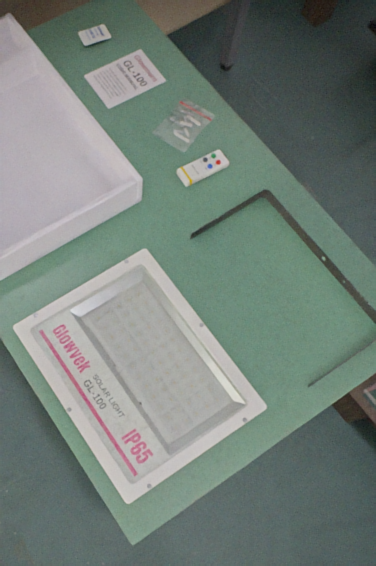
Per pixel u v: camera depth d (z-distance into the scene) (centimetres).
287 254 76.0
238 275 74.8
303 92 161.4
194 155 81.2
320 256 75.1
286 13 171.6
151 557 119.0
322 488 124.3
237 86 161.8
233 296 73.8
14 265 72.6
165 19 138.5
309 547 120.1
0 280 74.1
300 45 167.4
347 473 125.4
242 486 124.2
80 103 76.8
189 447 62.4
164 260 75.4
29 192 77.8
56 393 64.2
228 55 157.1
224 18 170.6
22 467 124.9
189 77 86.0
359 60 165.7
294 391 69.6
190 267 75.1
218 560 119.0
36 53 79.8
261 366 70.6
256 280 74.6
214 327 72.3
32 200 77.4
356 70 164.4
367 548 120.2
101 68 86.1
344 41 168.1
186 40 167.4
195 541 120.2
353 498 123.6
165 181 79.6
